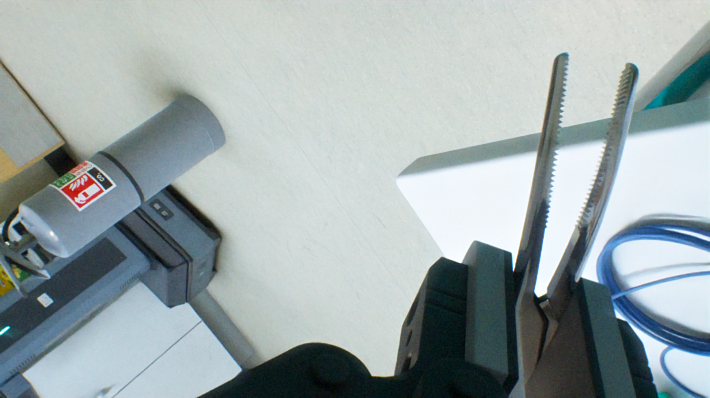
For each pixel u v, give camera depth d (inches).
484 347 4.47
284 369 3.77
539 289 18.24
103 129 129.29
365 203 84.02
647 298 15.82
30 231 87.60
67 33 112.24
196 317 144.85
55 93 134.33
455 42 58.43
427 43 60.64
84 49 111.76
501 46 55.48
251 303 135.16
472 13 55.37
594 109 53.34
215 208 117.10
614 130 4.86
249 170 99.53
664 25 45.72
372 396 3.81
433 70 62.20
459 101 62.44
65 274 114.37
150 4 88.74
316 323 119.00
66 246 86.98
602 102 52.47
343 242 94.08
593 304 5.24
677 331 15.78
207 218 122.48
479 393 3.98
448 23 57.66
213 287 144.90
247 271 125.67
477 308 4.78
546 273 17.63
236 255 124.34
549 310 5.31
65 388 132.38
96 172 89.16
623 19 47.30
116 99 116.02
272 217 104.25
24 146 144.68
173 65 94.95
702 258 14.10
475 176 17.12
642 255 15.10
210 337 145.91
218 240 122.77
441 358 4.52
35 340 109.53
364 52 66.93
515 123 59.60
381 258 89.83
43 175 151.99
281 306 125.20
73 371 133.22
